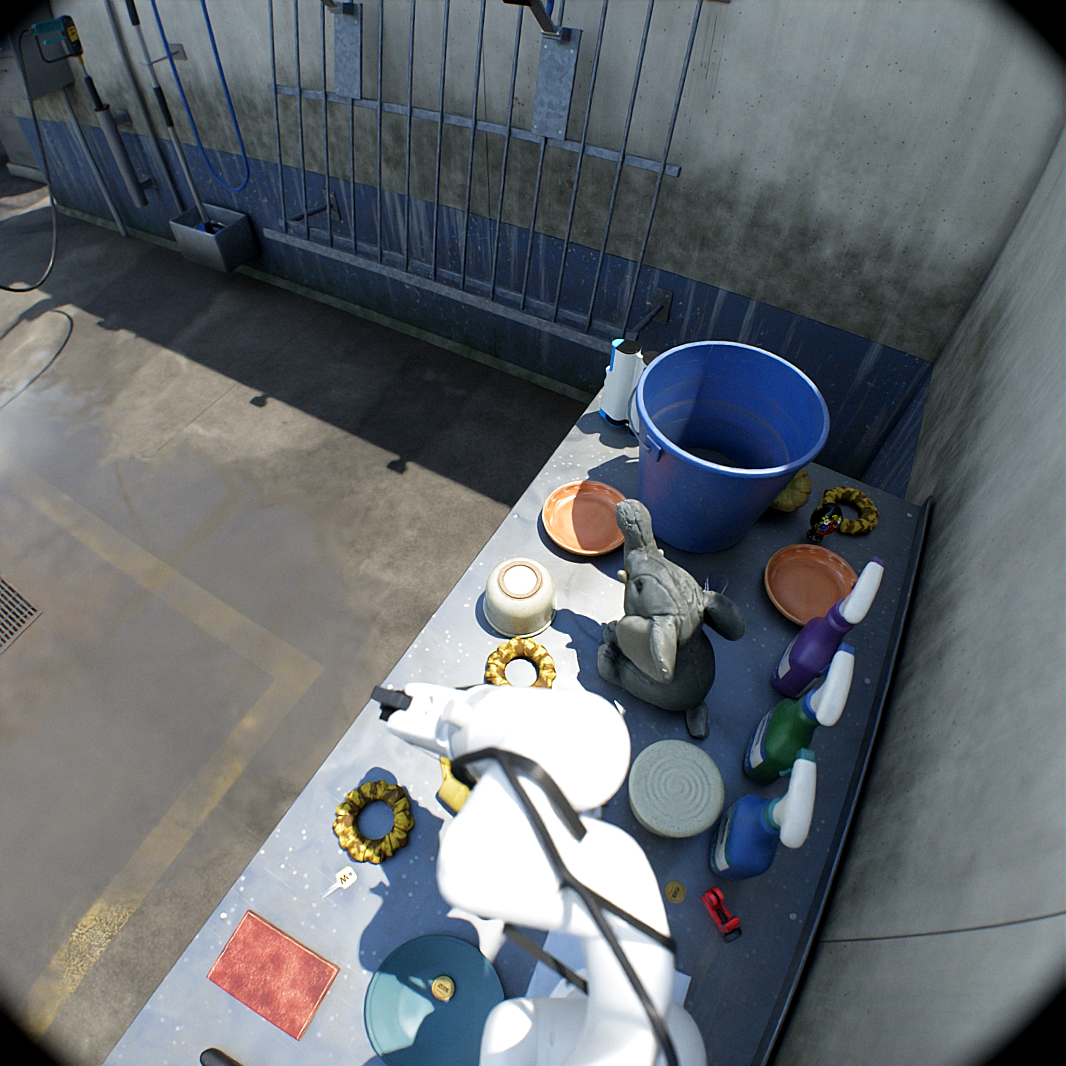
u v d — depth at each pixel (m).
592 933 0.377
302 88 1.823
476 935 0.730
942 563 0.918
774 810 0.629
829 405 1.872
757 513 0.955
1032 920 0.372
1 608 1.852
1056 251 0.916
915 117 1.217
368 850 0.767
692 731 0.864
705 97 1.420
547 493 1.134
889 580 1.023
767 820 0.636
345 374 2.485
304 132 2.125
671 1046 0.287
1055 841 0.394
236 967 0.695
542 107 1.508
